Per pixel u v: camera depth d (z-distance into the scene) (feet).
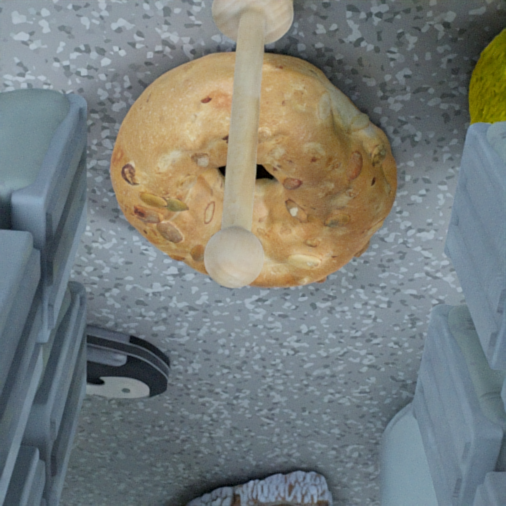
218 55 1.017
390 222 1.217
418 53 1.031
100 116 1.117
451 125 1.100
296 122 0.997
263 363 1.446
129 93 1.090
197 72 1.006
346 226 1.086
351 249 1.119
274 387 1.489
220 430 1.585
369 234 1.108
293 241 1.123
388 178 1.087
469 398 0.449
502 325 0.405
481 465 0.440
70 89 1.091
